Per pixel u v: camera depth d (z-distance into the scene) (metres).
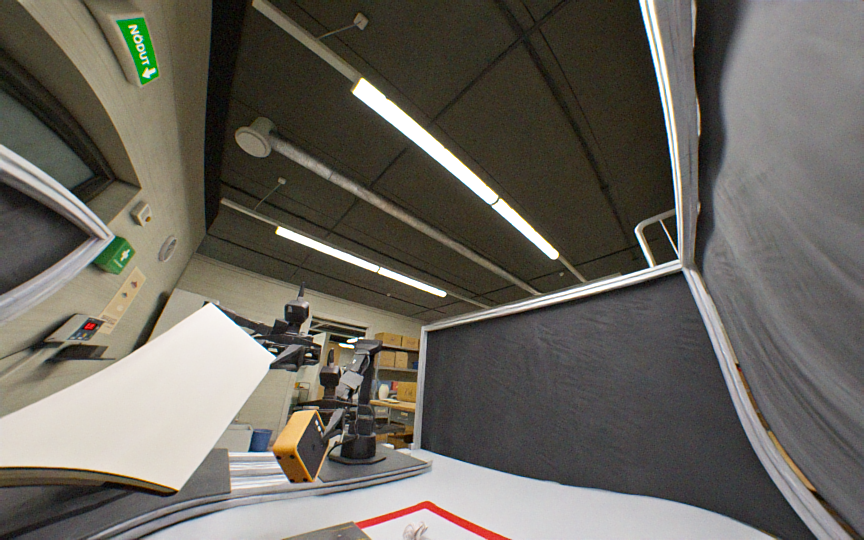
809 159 0.139
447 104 2.134
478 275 5.462
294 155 2.025
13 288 0.461
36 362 1.174
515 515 0.482
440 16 1.531
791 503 0.355
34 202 0.416
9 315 0.445
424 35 1.643
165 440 0.197
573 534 0.386
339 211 3.542
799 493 0.349
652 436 0.545
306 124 2.291
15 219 0.407
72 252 0.510
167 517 0.350
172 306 2.442
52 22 0.687
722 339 0.495
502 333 1.048
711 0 0.158
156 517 0.347
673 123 0.267
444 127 2.344
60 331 1.135
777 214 0.193
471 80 1.938
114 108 0.913
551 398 0.794
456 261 4.883
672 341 0.603
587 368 0.750
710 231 0.405
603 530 0.386
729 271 0.372
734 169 0.239
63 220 0.466
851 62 0.112
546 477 0.690
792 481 0.352
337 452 0.771
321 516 0.435
